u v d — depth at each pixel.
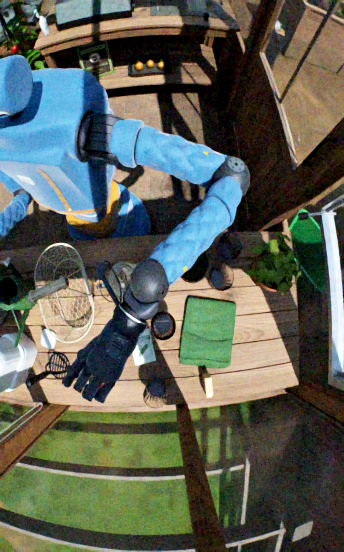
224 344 0.897
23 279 0.851
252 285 0.942
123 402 0.890
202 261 0.796
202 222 0.445
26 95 0.367
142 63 1.613
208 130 1.842
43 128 0.466
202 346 0.896
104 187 0.756
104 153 0.511
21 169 0.595
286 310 0.938
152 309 0.411
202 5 1.084
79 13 1.028
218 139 1.835
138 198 1.627
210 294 0.931
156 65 1.613
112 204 1.175
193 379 0.903
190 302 0.907
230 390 0.902
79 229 1.217
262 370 0.910
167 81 1.601
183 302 0.926
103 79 1.601
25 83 0.350
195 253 0.440
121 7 1.007
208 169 0.501
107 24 1.055
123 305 0.419
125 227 1.363
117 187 1.187
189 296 0.929
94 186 0.721
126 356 0.419
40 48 1.059
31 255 0.929
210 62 1.632
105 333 0.413
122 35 1.125
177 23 1.061
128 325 0.404
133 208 1.514
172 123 1.841
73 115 0.470
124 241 0.941
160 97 1.862
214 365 0.899
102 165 0.687
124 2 1.017
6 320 0.904
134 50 1.631
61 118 0.464
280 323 0.927
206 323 0.902
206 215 0.447
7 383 0.737
